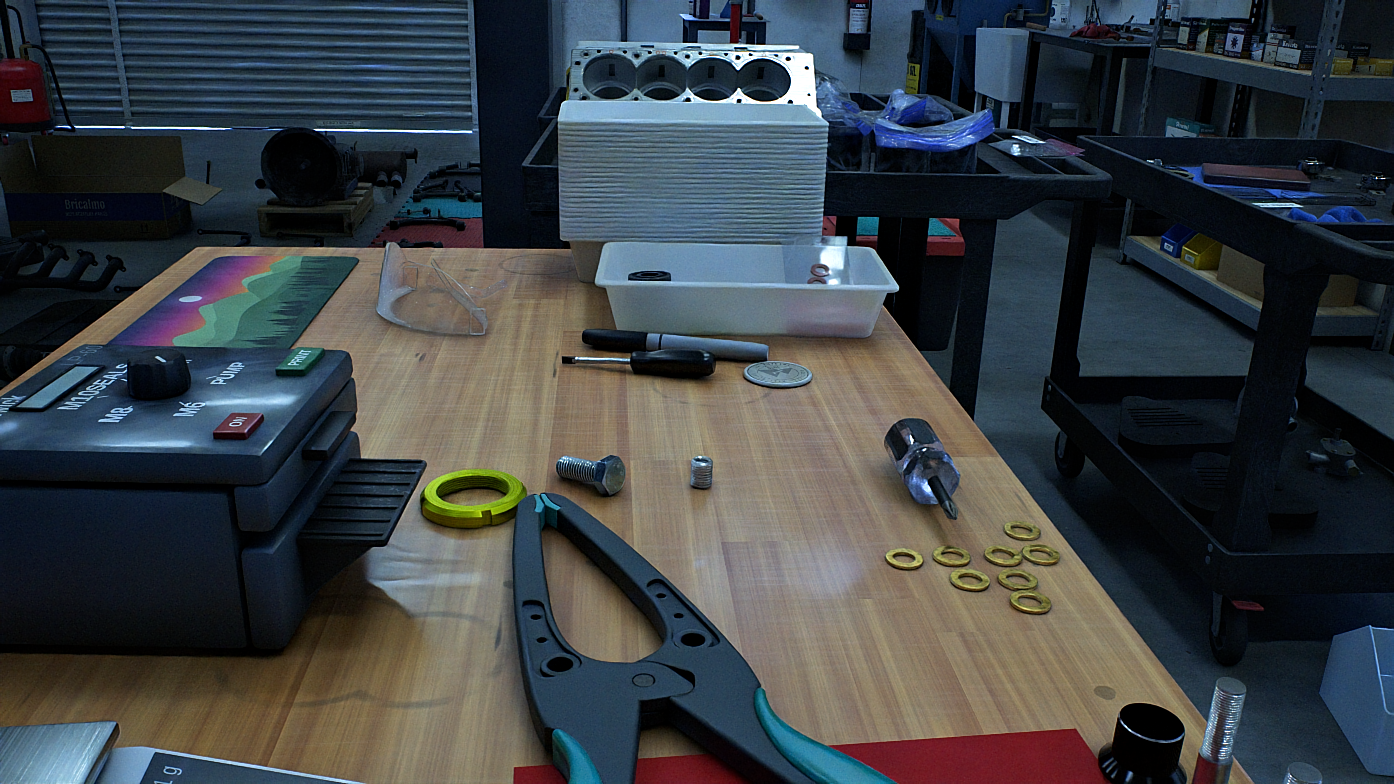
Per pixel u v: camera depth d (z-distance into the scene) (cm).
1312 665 215.2
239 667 46.0
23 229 492.3
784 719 43.7
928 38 746.0
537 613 48.3
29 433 44.4
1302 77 367.5
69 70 772.6
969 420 72.4
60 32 764.0
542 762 41.1
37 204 489.4
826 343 86.0
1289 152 273.0
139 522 44.2
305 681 45.2
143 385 47.6
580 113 104.8
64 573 45.0
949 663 47.4
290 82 785.5
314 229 514.7
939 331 378.4
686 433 69.4
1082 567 55.2
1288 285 188.2
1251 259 408.0
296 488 47.0
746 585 52.9
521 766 40.8
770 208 97.4
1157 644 220.6
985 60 627.1
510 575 53.2
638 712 41.7
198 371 51.1
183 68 777.2
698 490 62.1
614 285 83.8
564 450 66.6
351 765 40.7
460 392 74.8
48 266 415.7
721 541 56.8
